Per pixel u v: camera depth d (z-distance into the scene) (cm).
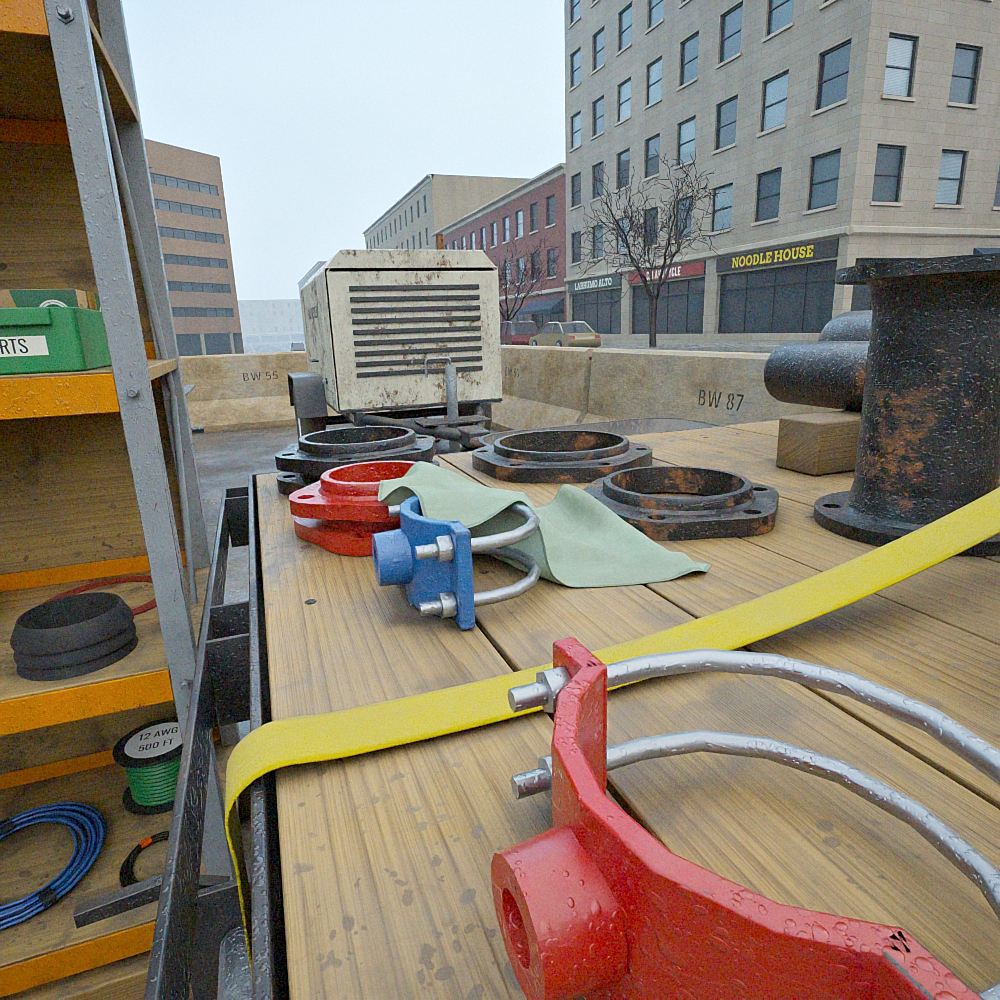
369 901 30.0
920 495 72.9
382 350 408.7
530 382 598.8
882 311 73.5
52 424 115.2
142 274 102.6
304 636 56.5
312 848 33.2
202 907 48.2
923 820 30.3
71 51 69.7
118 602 96.2
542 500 97.3
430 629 57.0
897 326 71.5
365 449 103.0
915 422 71.6
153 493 82.6
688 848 32.2
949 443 70.5
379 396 415.8
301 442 106.6
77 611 97.4
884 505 75.6
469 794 36.6
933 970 16.6
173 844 36.9
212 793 94.7
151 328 114.2
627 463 109.5
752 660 35.0
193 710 50.1
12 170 105.1
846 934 17.7
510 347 642.4
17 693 83.3
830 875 30.4
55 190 107.7
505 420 626.3
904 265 65.9
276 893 35.9
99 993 94.1
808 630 54.1
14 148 104.6
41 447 115.4
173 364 111.0
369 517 76.0
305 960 27.3
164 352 112.2
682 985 20.3
